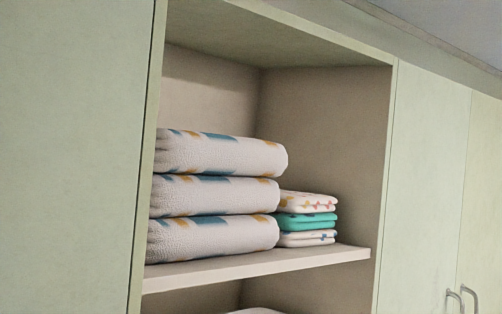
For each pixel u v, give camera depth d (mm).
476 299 1457
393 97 1134
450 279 1423
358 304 1141
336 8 1577
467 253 1501
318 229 1110
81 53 602
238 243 888
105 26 622
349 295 1154
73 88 598
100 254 637
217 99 1219
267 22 858
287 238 1026
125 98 649
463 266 1485
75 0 593
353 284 1150
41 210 580
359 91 1166
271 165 943
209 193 839
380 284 1144
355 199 1158
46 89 575
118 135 645
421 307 1302
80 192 613
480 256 1578
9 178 552
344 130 1182
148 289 708
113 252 650
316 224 1080
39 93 570
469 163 1469
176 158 784
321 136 1214
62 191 596
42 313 588
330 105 1205
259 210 951
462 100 1406
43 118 575
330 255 1020
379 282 1141
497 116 1608
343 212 1173
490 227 1625
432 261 1332
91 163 620
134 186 666
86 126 613
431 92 1267
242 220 912
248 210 927
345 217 1169
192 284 765
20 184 561
